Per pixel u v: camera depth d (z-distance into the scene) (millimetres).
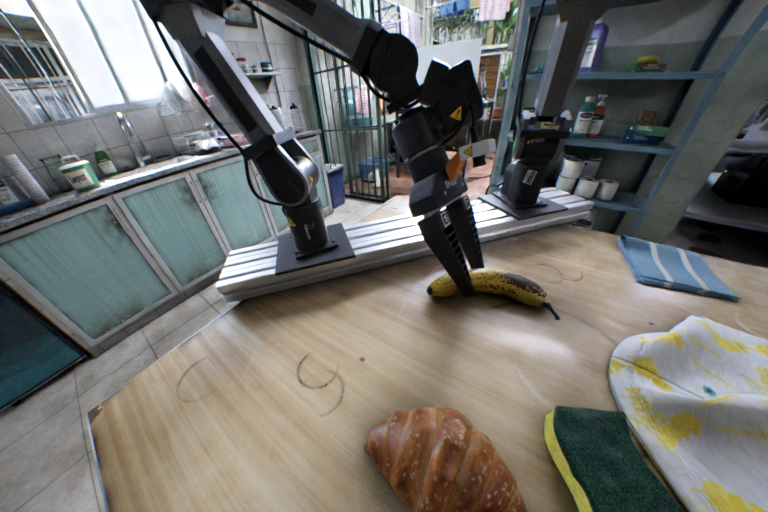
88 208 1026
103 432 229
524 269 393
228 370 288
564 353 263
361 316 343
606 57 1096
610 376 230
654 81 1032
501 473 158
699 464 159
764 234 1571
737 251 1436
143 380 282
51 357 1051
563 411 192
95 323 1170
